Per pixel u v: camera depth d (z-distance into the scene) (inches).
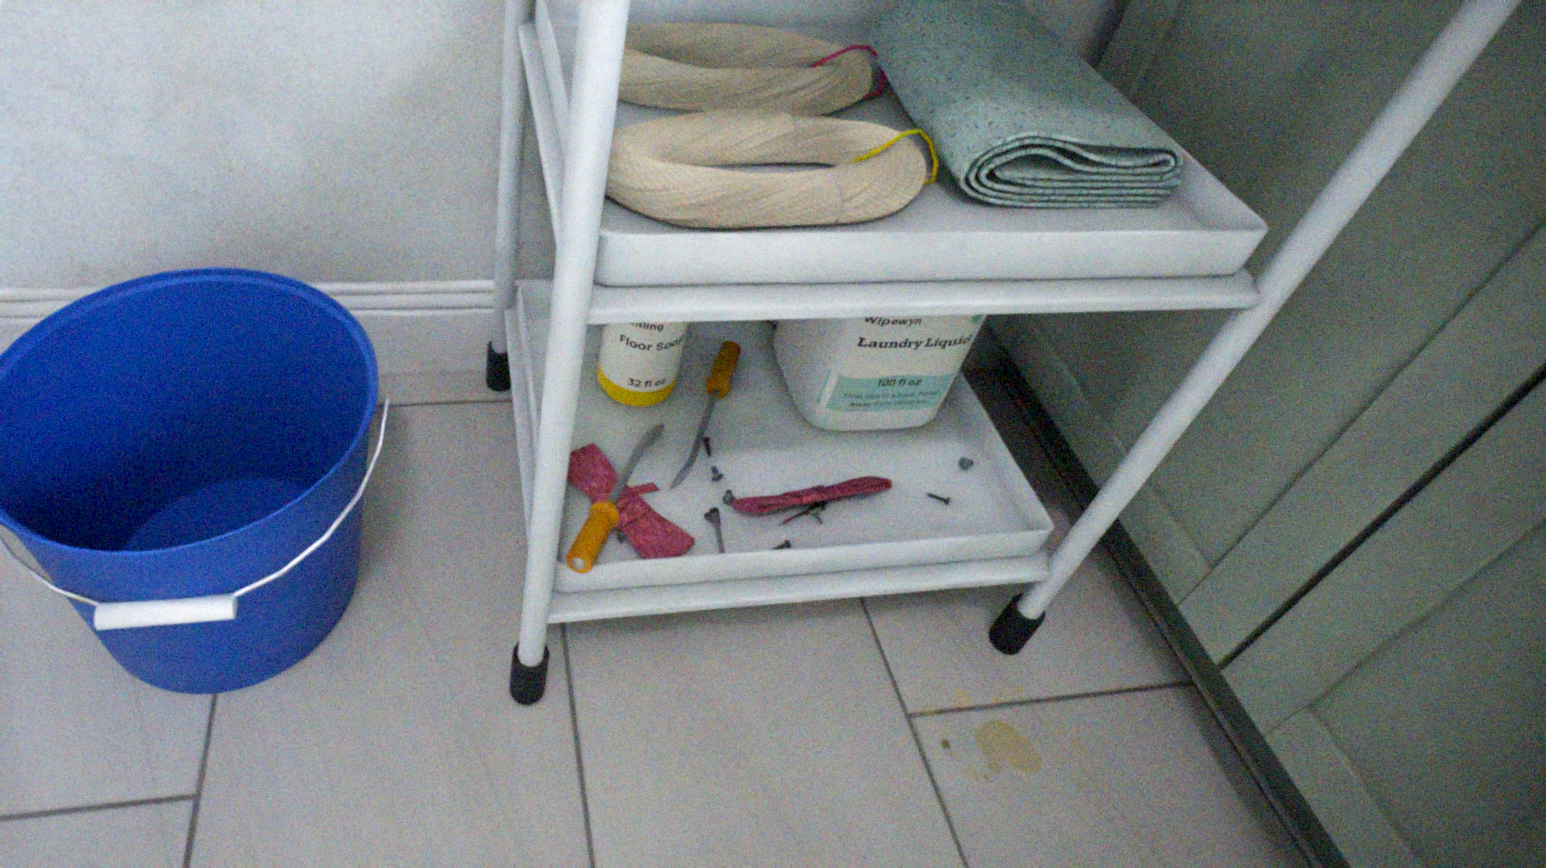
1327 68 27.42
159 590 25.34
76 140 33.40
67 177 34.31
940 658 35.08
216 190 35.65
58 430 30.46
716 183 22.63
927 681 34.31
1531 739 22.59
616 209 23.41
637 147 23.51
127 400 32.81
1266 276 23.83
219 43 31.87
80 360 30.66
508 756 30.64
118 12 30.65
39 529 28.89
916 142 27.73
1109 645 36.30
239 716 30.66
